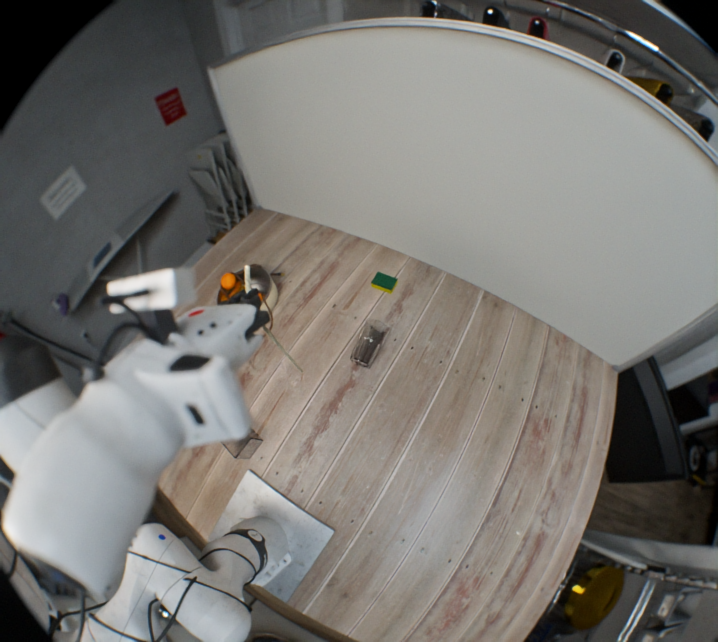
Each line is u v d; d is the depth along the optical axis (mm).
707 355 591
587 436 633
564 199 440
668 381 894
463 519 550
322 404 680
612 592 434
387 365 733
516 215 558
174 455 125
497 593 442
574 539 491
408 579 478
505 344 770
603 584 466
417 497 579
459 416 672
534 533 517
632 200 321
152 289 121
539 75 232
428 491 585
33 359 56
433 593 456
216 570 253
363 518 553
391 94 415
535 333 791
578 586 502
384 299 832
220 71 403
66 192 478
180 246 1644
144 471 92
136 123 661
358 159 641
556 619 579
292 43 313
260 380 704
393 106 445
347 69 376
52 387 72
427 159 550
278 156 741
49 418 62
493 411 677
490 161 470
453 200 626
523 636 352
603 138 264
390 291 830
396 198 717
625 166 276
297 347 752
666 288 395
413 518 554
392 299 832
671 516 930
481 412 676
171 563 189
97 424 73
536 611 393
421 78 351
